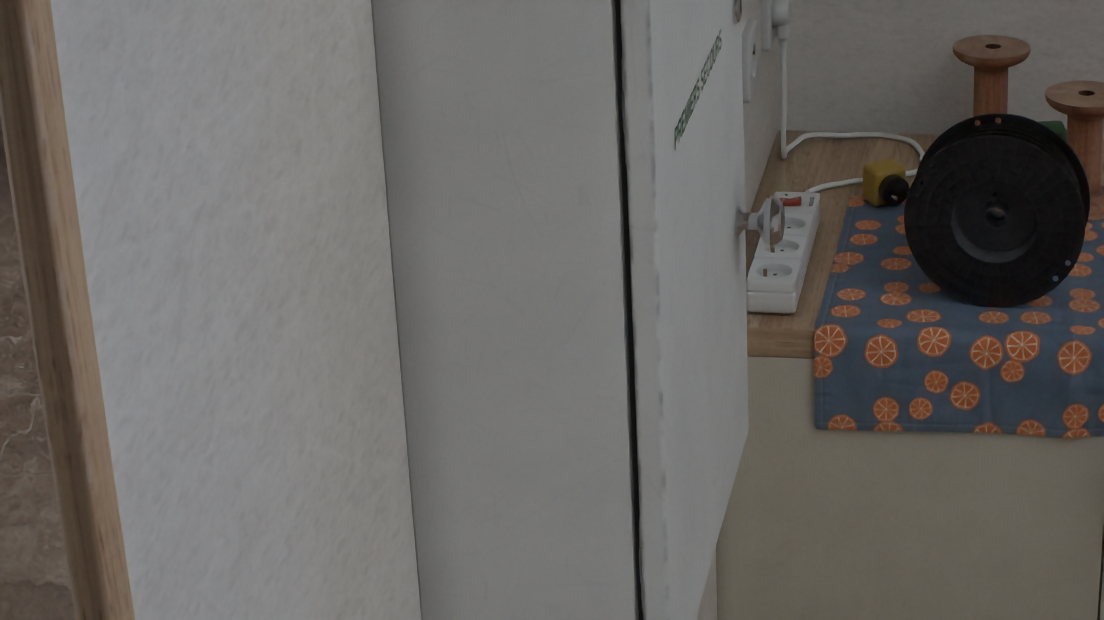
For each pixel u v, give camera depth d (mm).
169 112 964
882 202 2877
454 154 1272
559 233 1279
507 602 1384
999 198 2578
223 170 1031
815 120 3205
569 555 1362
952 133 2604
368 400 1272
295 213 1134
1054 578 2635
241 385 1067
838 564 2684
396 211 1293
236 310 1056
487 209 1281
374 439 1287
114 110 906
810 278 2696
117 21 904
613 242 1274
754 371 2604
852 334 2558
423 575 1388
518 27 1234
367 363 1268
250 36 1058
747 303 2606
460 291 1305
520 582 1376
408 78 1259
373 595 1297
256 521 1095
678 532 1388
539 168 1265
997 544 2632
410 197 1288
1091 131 2796
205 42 1002
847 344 2561
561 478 1342
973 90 3141
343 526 1235
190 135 989
